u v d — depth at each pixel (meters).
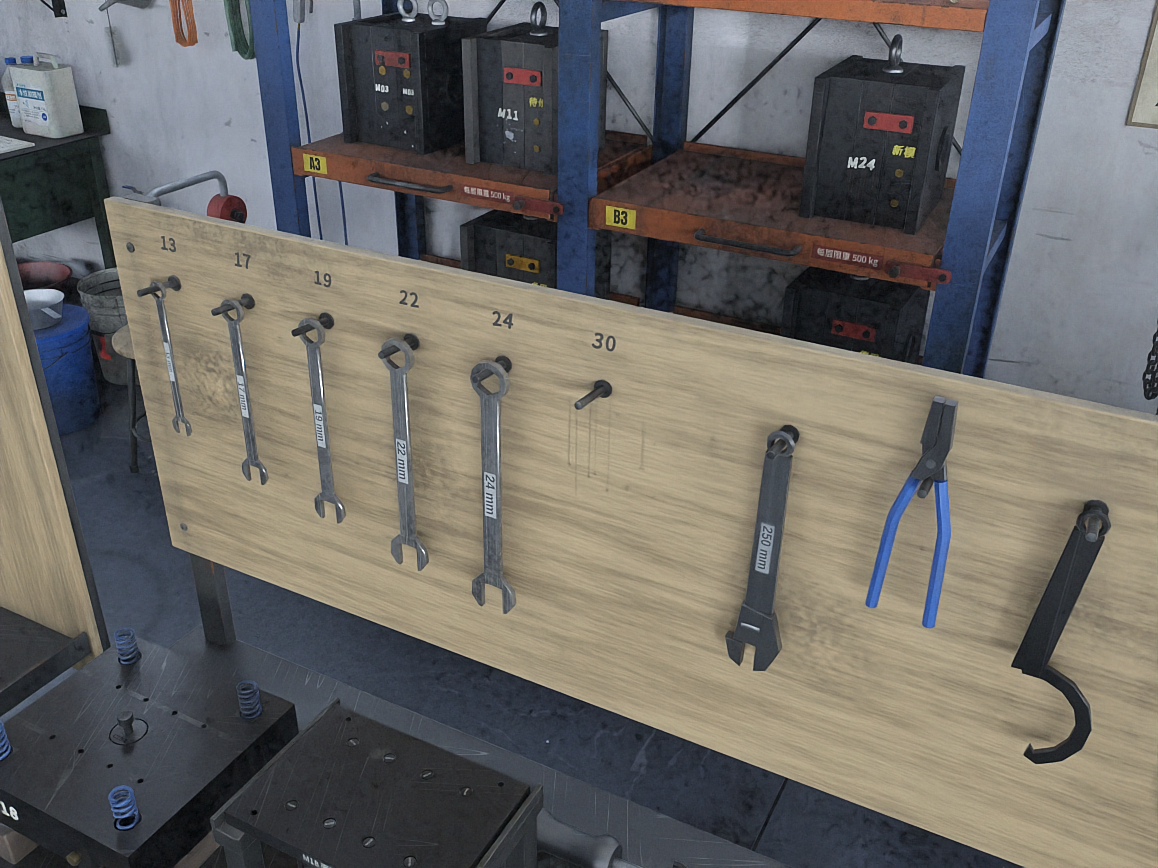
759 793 2.330
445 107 2.825
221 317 1.174
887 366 0.844
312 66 3.435
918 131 2.233
